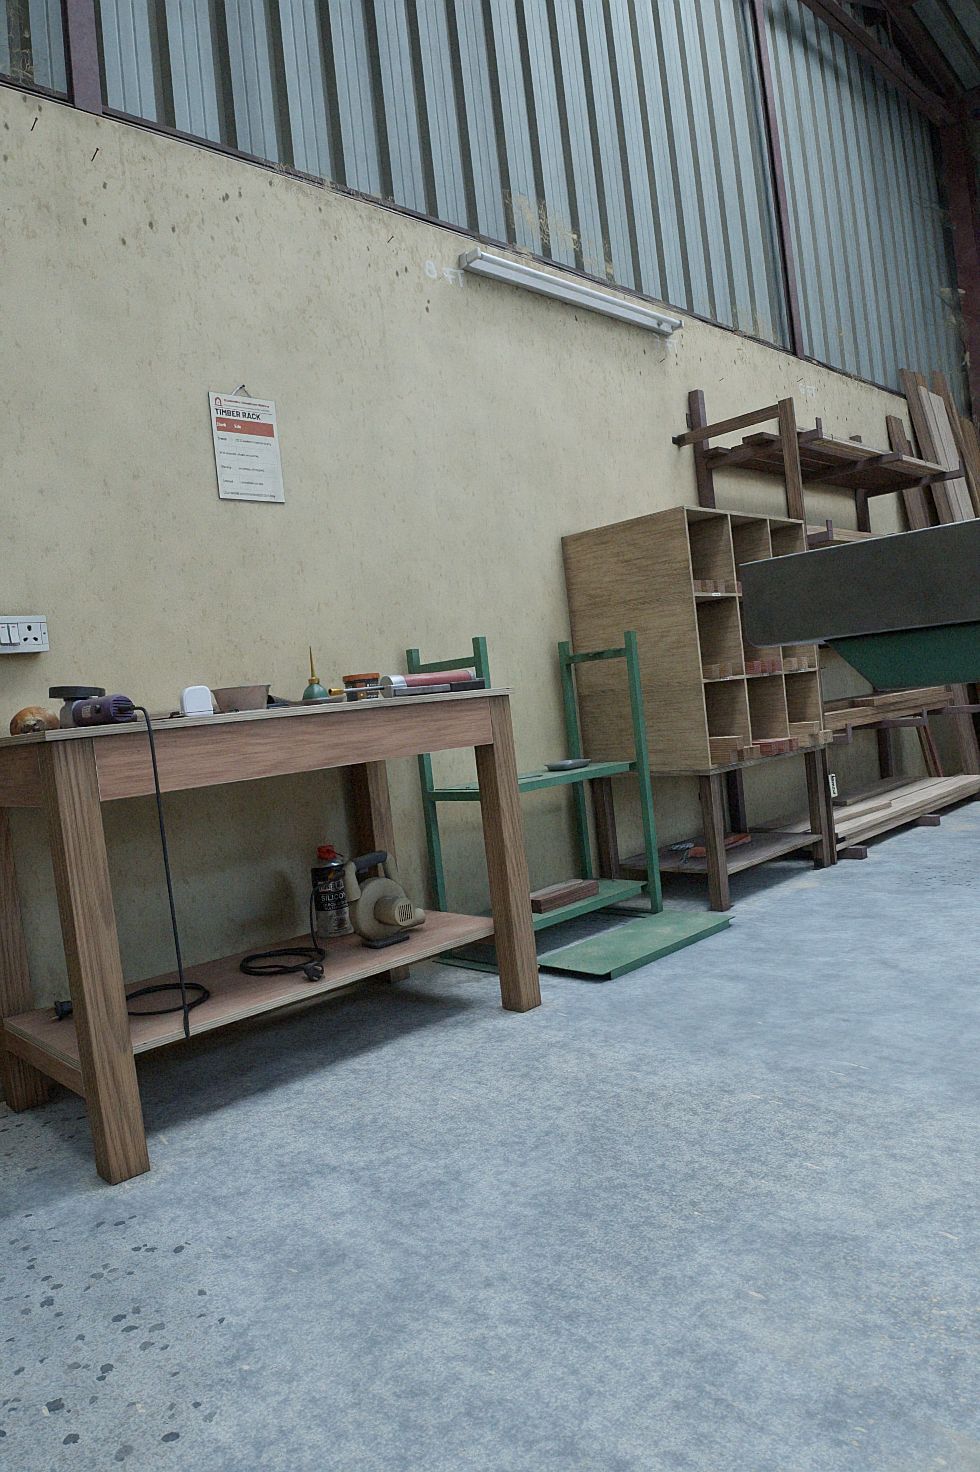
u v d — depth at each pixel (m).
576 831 3.614
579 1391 1.078
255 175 2.749
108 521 2.413
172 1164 1.780
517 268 3.399
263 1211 1.573
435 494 3.193
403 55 3.303
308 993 2.109
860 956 2.621
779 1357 1.096
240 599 2.669
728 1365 1.093
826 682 5.064
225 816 2.610
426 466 3.170
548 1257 1.360
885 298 6.134
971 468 6.303
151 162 2.521
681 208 4.503
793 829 4.105
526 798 3.434
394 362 3.092
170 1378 1.165
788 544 3.854
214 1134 1.901
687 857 3.555
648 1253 1.342
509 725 2.475
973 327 6.798
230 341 2.675
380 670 3.002
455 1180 1.618
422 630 3.129
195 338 2.600
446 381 3.248
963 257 6.784
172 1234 1.522
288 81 2.959
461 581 3.258
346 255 2.972
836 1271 1.247
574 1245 1.383
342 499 2.927
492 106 3.652
